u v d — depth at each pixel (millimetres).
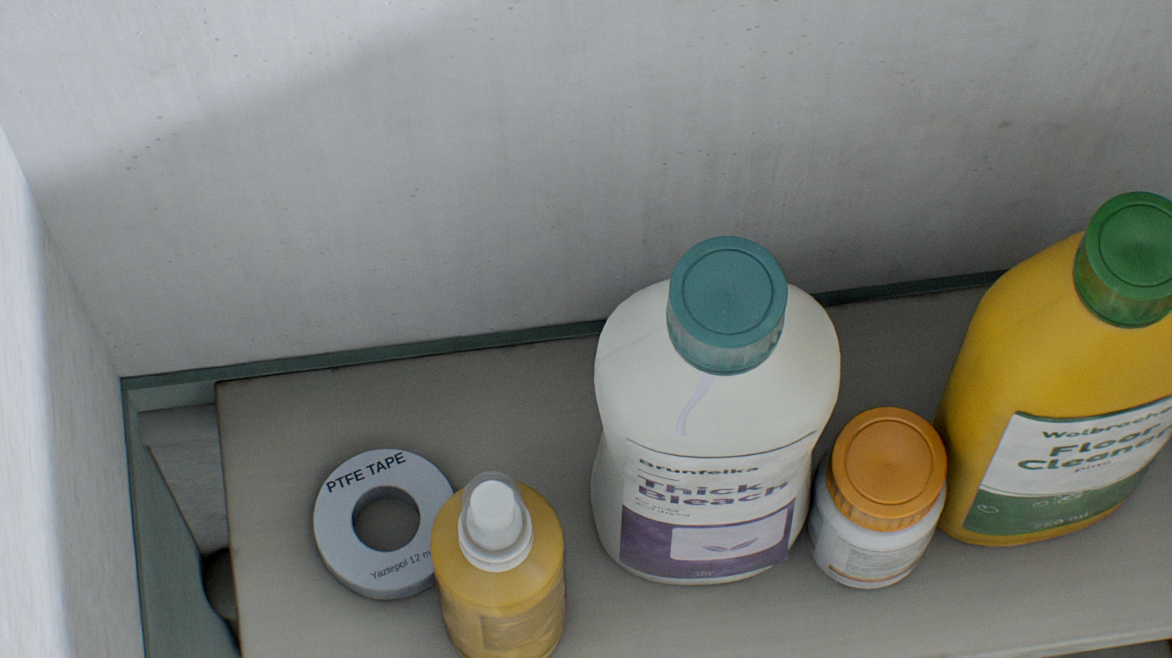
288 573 1093
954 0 880
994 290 935
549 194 987
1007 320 923
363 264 1026
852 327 1126
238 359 1103
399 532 1098
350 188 958
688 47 888
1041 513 1048
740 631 1085
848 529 1029
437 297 1068
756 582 1092
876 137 977
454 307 1080
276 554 1095
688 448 918
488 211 994
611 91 912
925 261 1101
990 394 944
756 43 892
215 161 922
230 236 984
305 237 994
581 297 1088
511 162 956
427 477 1089
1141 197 879
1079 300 899
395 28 848
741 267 866
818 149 980
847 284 1114
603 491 1026
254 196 954
